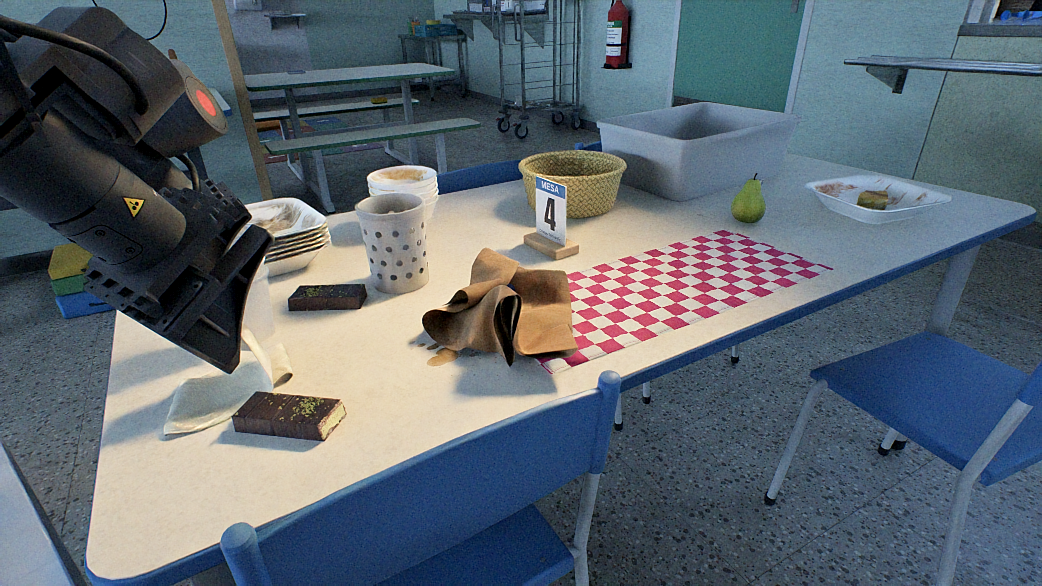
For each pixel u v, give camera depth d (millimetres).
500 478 588
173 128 484
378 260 860
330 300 838
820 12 2999
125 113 352
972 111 2541
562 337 685
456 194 1334
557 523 1263
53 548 527
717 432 1511
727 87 3606
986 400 1032
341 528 496
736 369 1760
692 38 3749
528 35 5414
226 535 439
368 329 792
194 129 490
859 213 1084
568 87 5066
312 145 2949
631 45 4252
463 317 784
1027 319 1981
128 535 497
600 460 668
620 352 724
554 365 700
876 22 2783
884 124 2863
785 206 1196
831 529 1236
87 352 1951
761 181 1357
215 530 498
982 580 1130
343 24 6645
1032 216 1115
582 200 1138
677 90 3970
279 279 944
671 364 715
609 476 1382
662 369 709
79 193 340
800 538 1217
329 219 1201
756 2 3296
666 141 1187
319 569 509
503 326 679
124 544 489
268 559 468
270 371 664
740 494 1325
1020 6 2833
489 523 622
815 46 3063
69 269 2086
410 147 3842
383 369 705
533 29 5121
